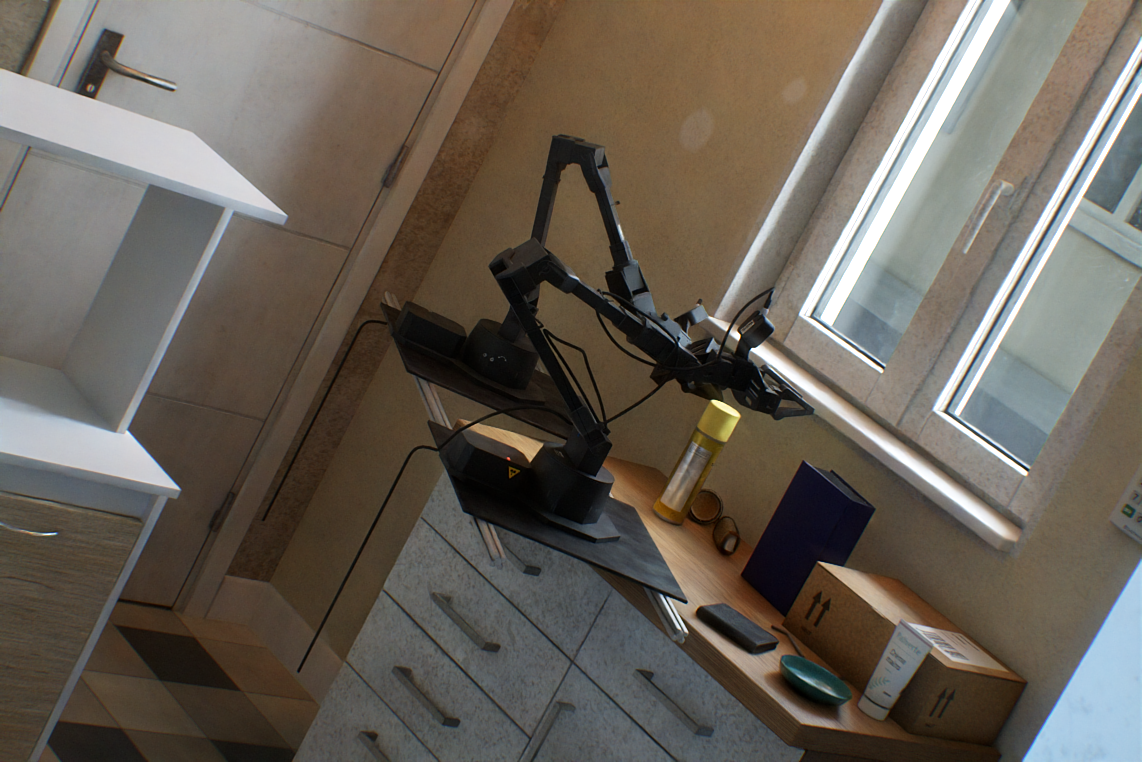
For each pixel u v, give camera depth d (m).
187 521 5.128
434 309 5.143
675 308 4.679
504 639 4.119
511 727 4.068
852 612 3.960
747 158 4.628
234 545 5.215
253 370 5.042
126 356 3.737
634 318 3.855
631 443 4.688
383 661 4.310
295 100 4.793
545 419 4.429
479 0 4.932
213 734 4.759
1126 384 3.974
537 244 3.798
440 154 5.057
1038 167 4.259
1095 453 3.988
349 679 4.361
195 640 5.131
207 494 5.125
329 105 4.844
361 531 5.164
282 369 5.084
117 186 4.654
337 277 5.057
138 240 3.778
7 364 3.761
